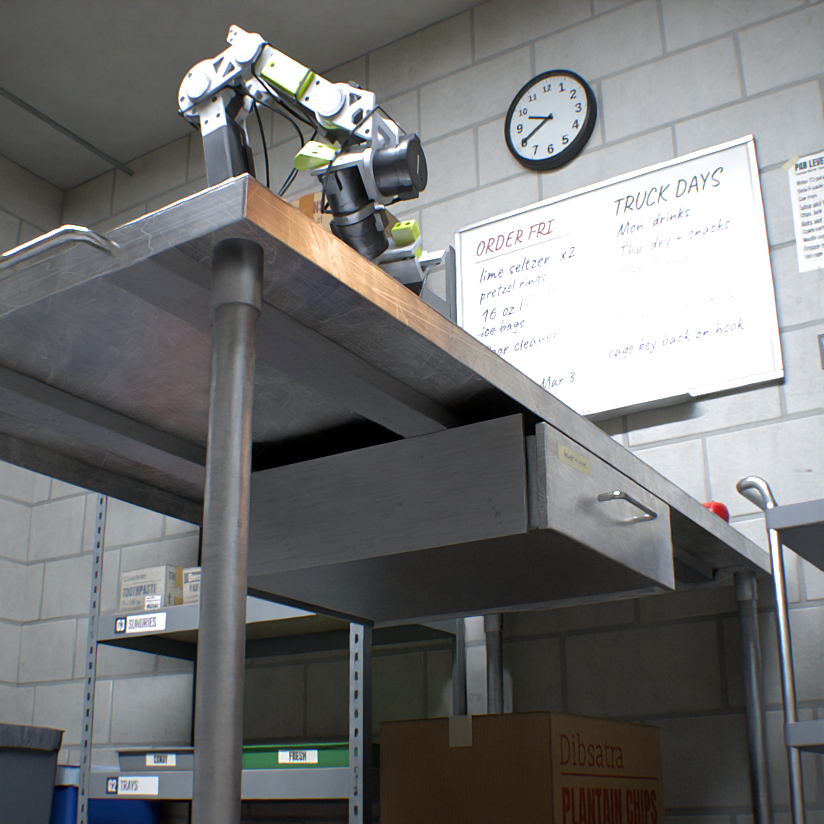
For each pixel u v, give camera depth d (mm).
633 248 2845
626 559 1618
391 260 1427
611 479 1619
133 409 1534
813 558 2203
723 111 2811
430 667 2880
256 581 1731
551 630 2717
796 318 2567
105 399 1498
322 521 1610
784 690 1909
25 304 1130
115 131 3993
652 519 1655
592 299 2875
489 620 2706
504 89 3237
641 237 2840
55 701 3645
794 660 2373
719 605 2499
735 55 2834
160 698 3382
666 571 1764
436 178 3293
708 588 2524
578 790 1883
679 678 2508
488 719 1910
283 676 3140
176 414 1553
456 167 3261
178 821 3219
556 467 1454
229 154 1461
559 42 3168
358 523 1573
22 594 3862
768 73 2765
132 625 2859
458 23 3407
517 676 2736
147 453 1623
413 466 1545
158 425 1595
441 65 3400
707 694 2462
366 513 1570
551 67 3160
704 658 2487
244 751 2631
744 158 2730
